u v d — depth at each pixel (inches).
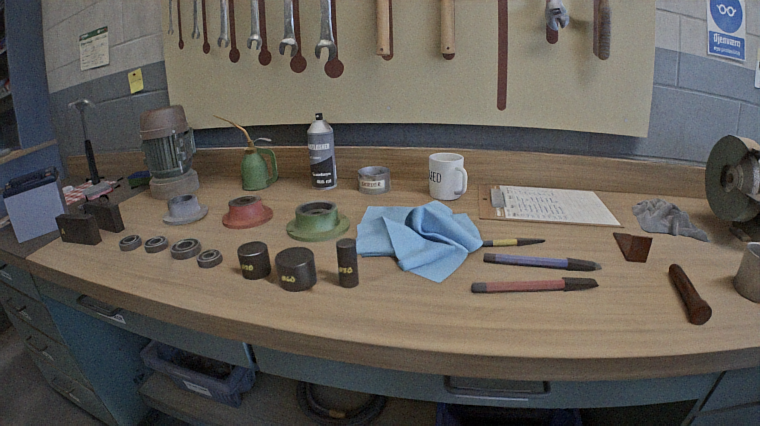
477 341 16.33
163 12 36.14
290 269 20.02
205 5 34.94
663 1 26.16
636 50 27.77
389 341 16.68
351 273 20.52
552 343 15.66
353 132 39.10
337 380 20.89
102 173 49.32
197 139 43.73
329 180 36.89
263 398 43.90
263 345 18.50
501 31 30.44
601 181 34.22
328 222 27.22
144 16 38.45
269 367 21.91
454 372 16.33
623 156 33.44
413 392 19.93
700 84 28.15
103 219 28.64
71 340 32.53
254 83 37.51
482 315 18.10
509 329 16.92
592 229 26.53
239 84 37.90
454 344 16.26
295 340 17.73
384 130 38.29
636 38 27.32
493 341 16.24
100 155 48.01
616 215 28.79
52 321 30.67
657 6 26.59
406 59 33.40
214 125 40.55
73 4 39.64
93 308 23.15
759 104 26.35
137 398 42.31
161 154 34.84
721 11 24.18
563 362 14.85
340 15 32.93
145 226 29.88
